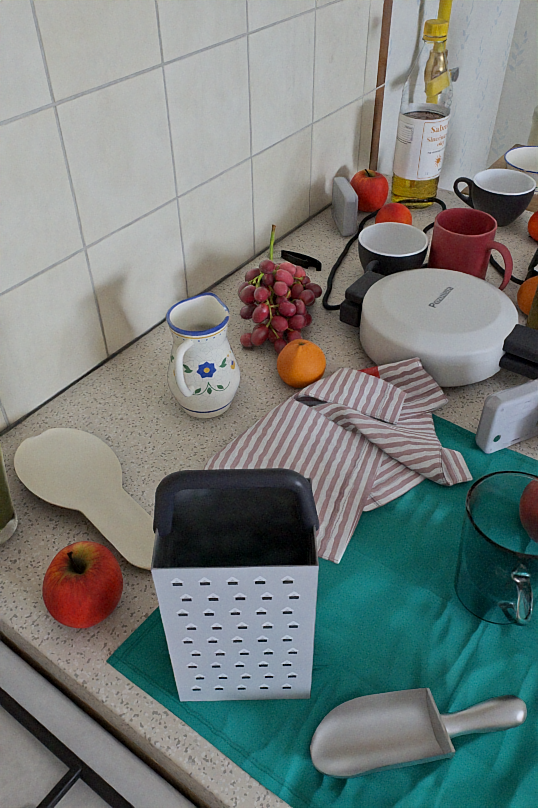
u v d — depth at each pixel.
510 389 0.688
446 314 0.779
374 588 0.596
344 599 0.588
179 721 0.513
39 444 0.718
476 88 1.532
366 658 0.546
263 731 0.506
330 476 0.674
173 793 0.515
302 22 0.907
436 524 0.647
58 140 0.665
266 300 0.843
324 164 1.096
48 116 0.645
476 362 0.758
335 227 1.098
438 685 0.530
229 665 0.487
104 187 0.736
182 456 0.720
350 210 1.039
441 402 0.751
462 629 0.566
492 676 0.535
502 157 1.300
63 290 0.745
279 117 0.947
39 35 0.607
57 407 0.781
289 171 1.021
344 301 0.860
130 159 0.751
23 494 0.684
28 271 0.696
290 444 0.701
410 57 1.217
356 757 0.487
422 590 0.592
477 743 0.497
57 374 0.787
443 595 0.588
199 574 0.411
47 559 0.625
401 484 0.681
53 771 0.528
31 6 0.591
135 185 0.773
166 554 0.464
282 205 1.041
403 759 0.480
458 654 0.549
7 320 0.698
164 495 0.407
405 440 0.697
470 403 0.777
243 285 0.853
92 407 0.781
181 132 0.801
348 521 0.643
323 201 1.140
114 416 0.769
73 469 0.701
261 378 0.815
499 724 0.482
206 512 0.481
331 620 0.574
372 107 1.154
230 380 0.736
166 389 0.803
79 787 0.519
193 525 0.491
